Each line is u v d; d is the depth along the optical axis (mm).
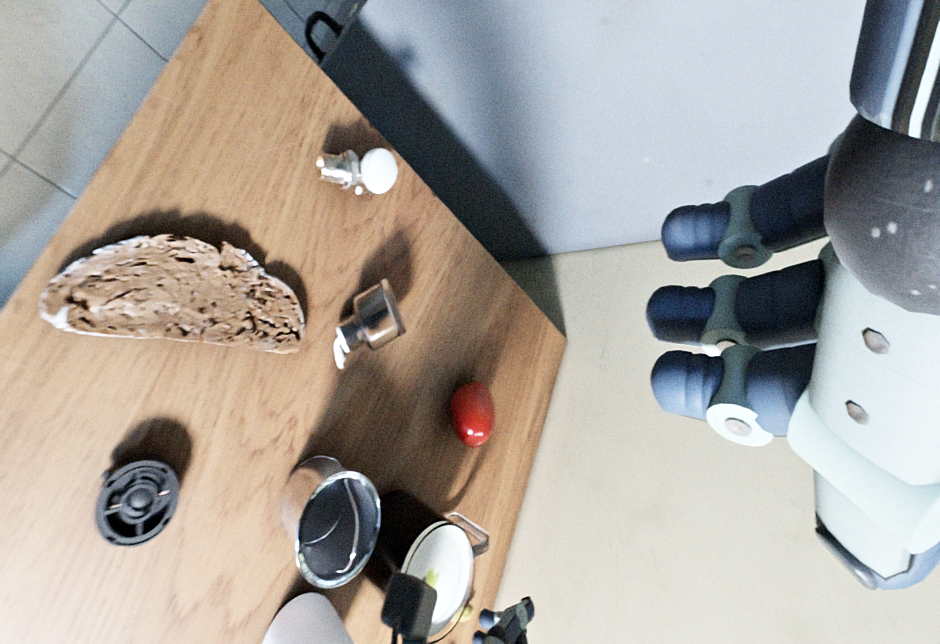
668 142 487
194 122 362
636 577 465
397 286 485
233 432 380
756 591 388
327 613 395
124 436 333
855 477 51
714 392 88
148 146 342
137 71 920
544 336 642
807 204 89
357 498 423
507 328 593
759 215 97
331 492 436
